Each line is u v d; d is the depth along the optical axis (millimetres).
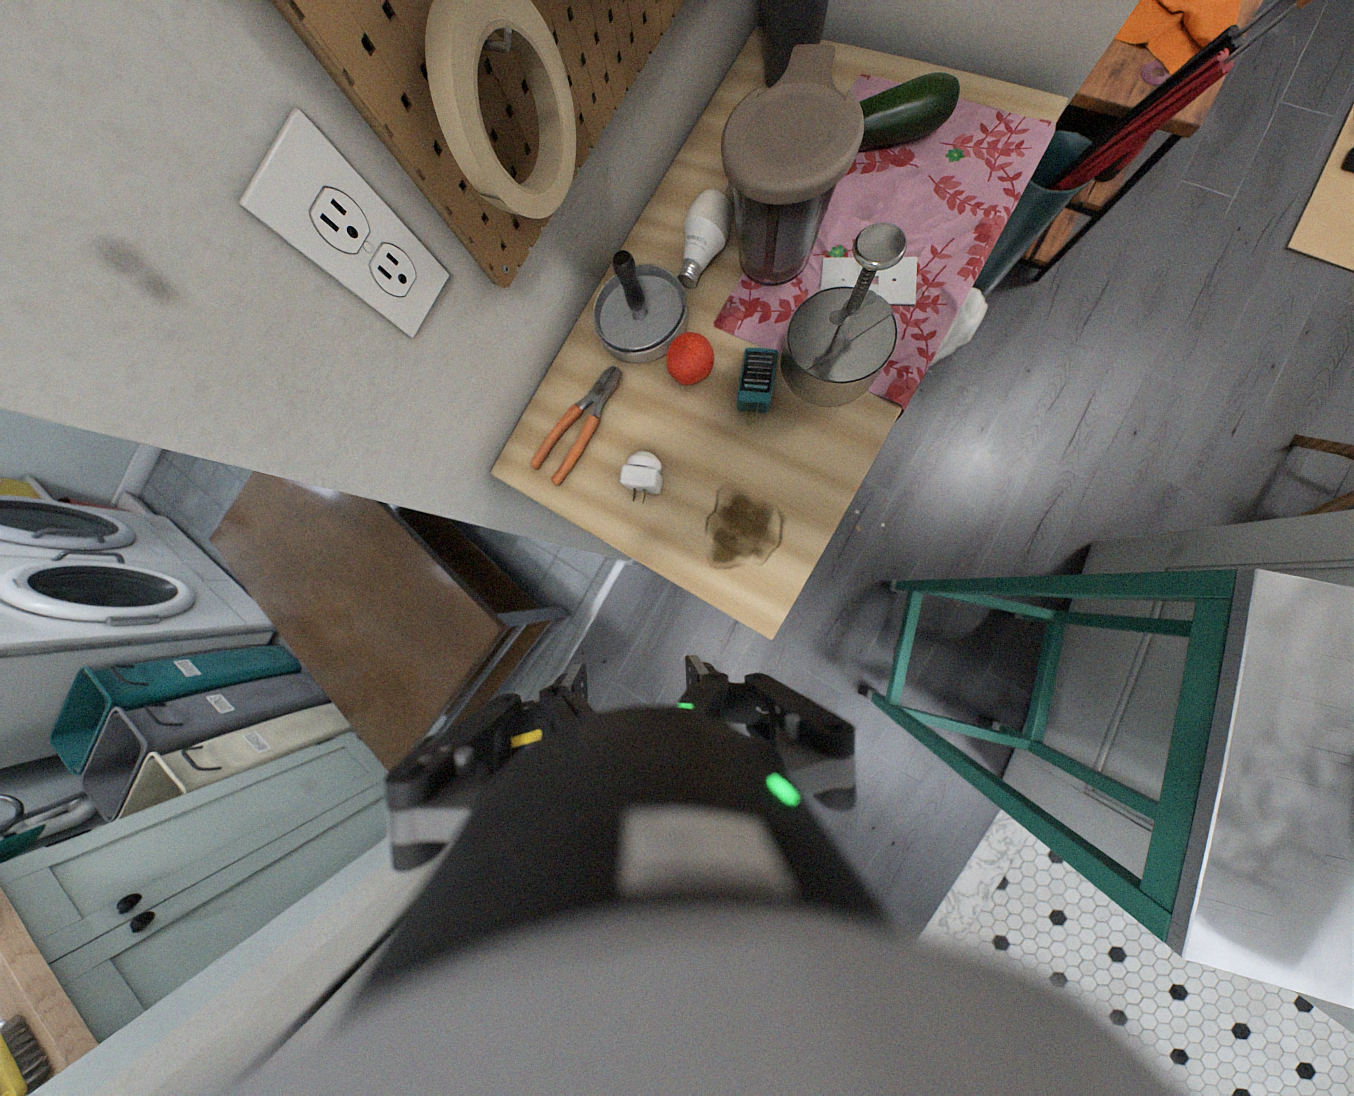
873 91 405
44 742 1103
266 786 1064
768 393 369
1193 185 1095
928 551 1165
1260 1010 891
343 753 1301
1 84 119
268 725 1256
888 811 1121
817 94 281
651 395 425
